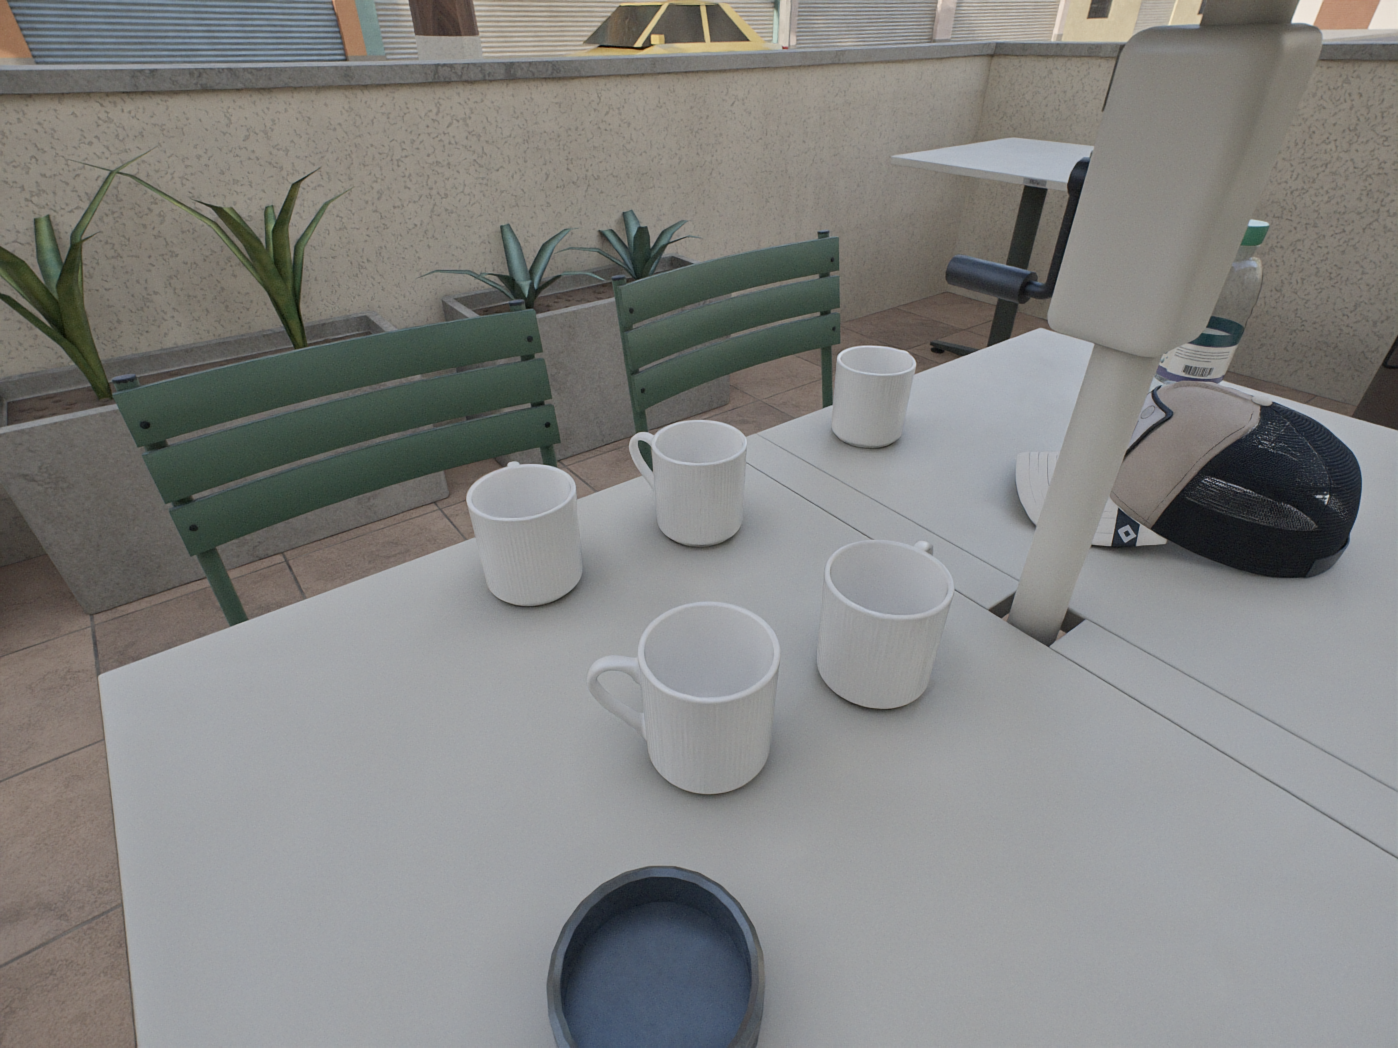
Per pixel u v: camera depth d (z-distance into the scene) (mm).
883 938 382
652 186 2481
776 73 2575
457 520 2042
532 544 556
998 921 390
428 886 406
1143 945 380
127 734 494
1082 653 552
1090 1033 348
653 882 379
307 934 386
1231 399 625
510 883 407
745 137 2615
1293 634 570
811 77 2670
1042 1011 355
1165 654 552
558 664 544
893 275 3435
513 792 454
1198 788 457
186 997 363
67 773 1366
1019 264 2636
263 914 395
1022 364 1013
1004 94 3194
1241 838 430
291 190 1617
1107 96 407
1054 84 3025
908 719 500
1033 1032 348
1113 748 481
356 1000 360
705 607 462
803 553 656
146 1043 347
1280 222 2604
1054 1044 344
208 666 545
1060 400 917
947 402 914
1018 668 540
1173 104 377
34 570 1864
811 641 563
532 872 412
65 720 1468
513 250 2210
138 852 425
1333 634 570
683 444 682
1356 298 2515
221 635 572
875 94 2884
